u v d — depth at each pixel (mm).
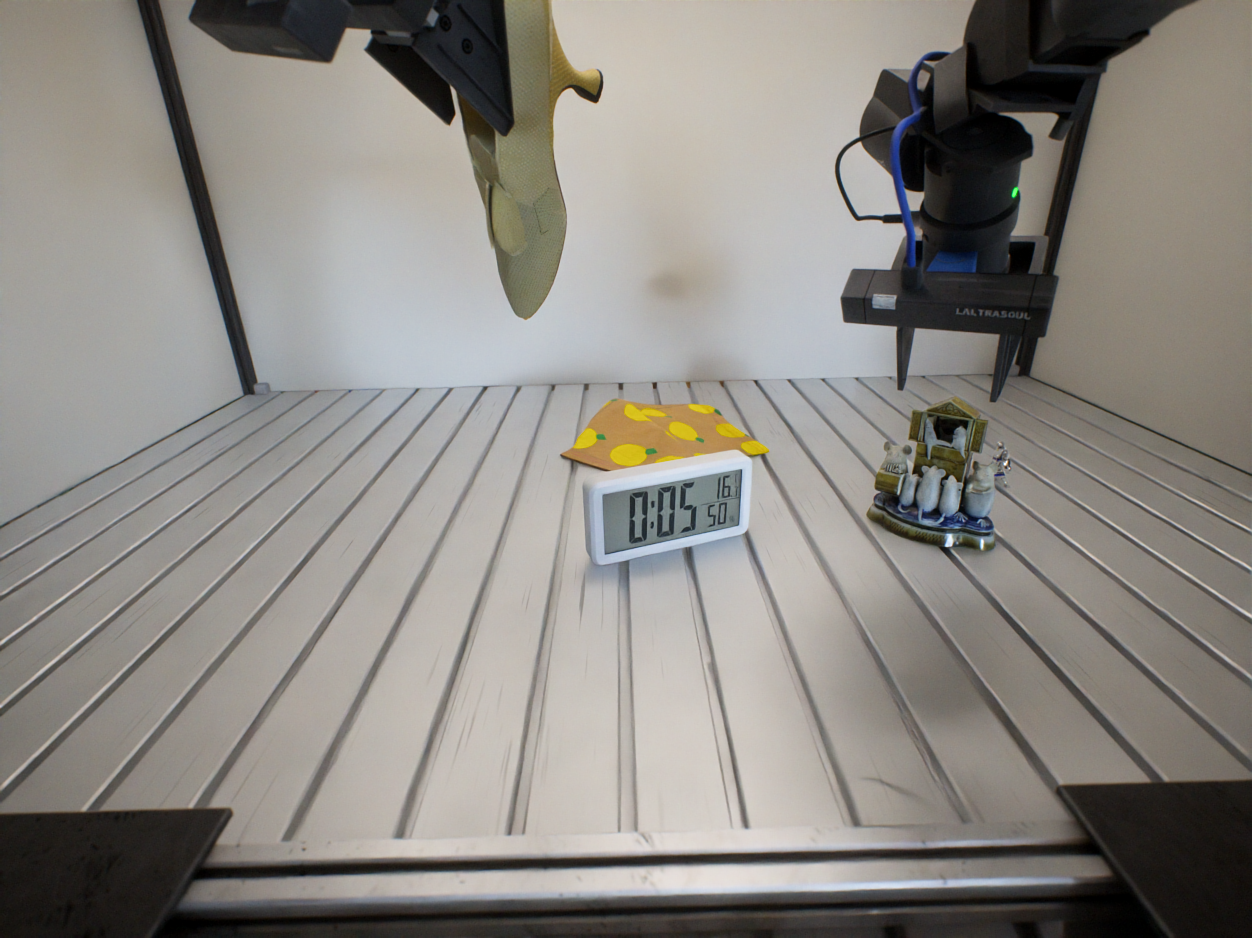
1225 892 270
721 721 425
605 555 579
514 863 299
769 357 1133
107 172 837
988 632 486
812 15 931
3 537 659
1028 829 304
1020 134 379
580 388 1121
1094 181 967
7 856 296
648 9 925
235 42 356
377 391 1131
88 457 797
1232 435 758
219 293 1056
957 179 395
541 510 690
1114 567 564
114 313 843
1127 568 562
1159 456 795
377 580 570
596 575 570
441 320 1099
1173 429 839
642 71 956
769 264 1069
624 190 1021
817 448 838
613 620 509
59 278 762
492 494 729
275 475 793
